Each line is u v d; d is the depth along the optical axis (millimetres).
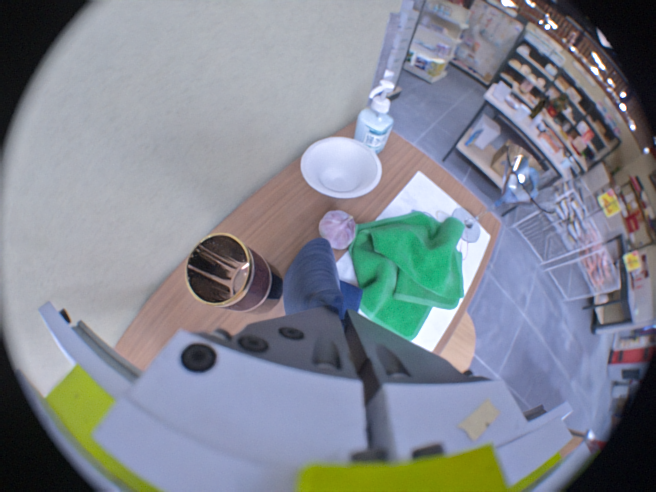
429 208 351
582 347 1103
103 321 177
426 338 272
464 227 308
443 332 277
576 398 845
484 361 1100
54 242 77
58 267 88
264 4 103
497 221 362
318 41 186
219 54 123
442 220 345
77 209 94
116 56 52
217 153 218
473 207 365
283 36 151
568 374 996
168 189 189
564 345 1127
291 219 321
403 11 955
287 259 299
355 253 293
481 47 2267
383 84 245
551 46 1035
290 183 344
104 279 159
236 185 291
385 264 273
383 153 387
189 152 182
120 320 213
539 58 1492
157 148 145
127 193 142
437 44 1764
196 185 224
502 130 2172
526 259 1425
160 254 237
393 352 58
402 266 273
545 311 1257
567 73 1153
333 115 352
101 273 151
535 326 1202
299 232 315
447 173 389
